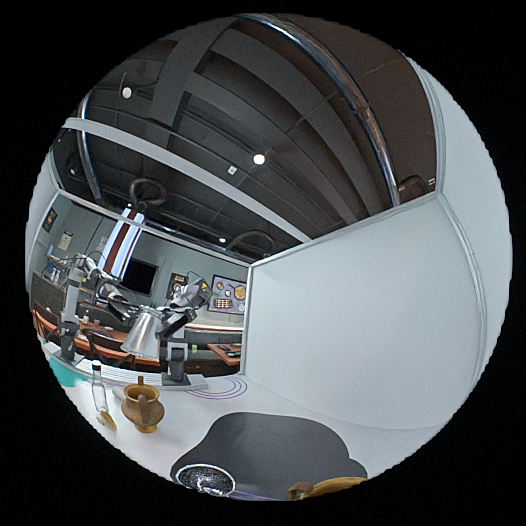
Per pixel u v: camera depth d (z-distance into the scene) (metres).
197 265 3.329
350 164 1.473
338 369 0.363
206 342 2.290
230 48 0.390
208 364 1.768
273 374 0.545
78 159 0.891
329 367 0.388
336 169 1.755
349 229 0.496
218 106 0.887
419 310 0.250
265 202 2.561
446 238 0.224
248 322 0.822
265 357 0.622
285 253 0.742
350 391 0.297
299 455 0.141
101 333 0.789
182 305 0.319
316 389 0.380
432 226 0.266
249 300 0.884
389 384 0.226
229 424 0.258
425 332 0.215
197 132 1.317
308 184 2.093
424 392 0.136
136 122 0.939
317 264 0.589
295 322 0.573
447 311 0.183
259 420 0.296
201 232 3.635
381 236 0.405
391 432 0.121
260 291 0.832
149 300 2.346
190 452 0.111
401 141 1.056
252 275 0.956
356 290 0.425
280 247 4.217
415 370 0.191
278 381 0.510
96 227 1.773
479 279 0.113
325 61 0.353
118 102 0.507
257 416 0.317
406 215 0.343
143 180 1.401
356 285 0.431
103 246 1.857
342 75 0.417
